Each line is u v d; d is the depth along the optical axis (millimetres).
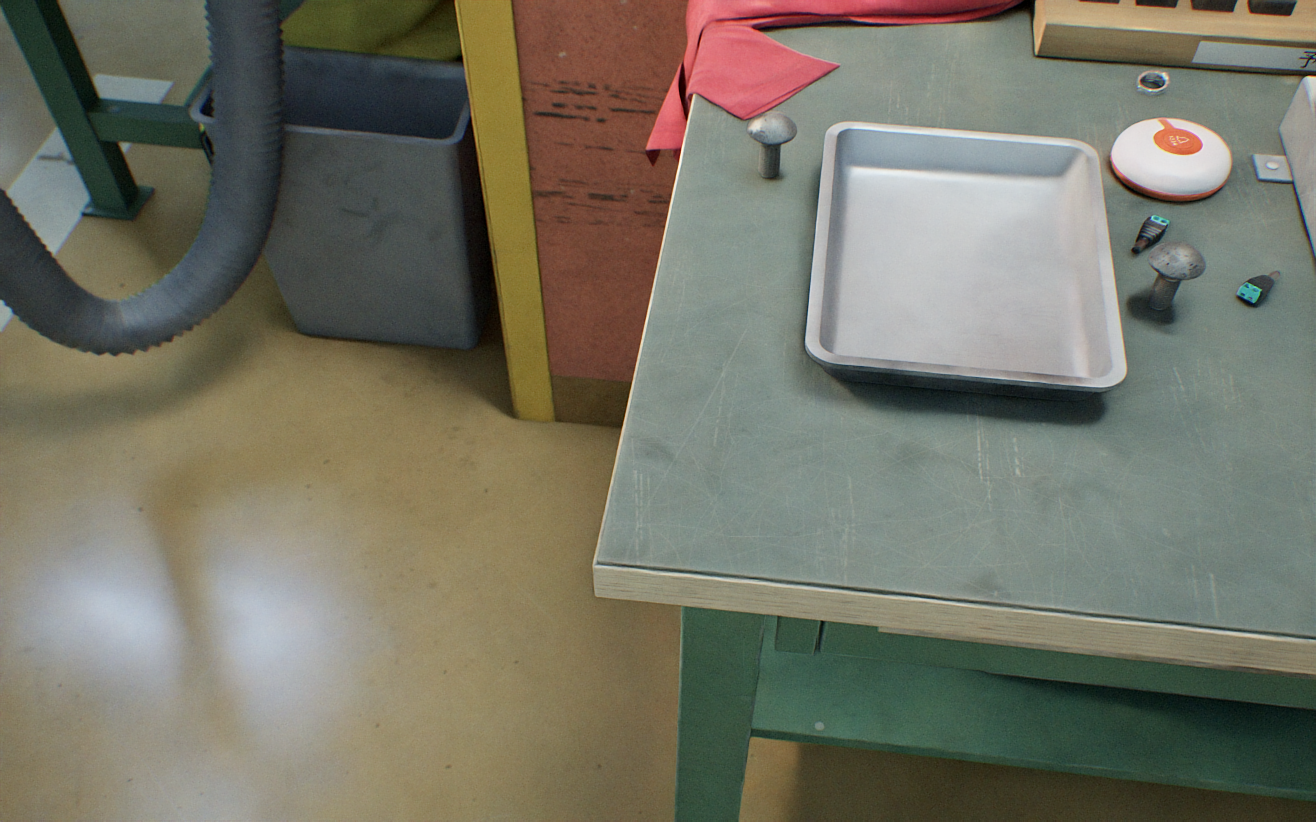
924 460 690
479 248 1741
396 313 1774
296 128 1508
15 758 1399
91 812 1362
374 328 1806
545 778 1403
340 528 1614
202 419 1725
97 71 2236
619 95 1312
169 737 1421
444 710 1452
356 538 1605
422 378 1790
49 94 1825
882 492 674
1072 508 672
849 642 769
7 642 1492
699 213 822
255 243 1540
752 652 791
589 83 1305
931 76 932
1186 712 1276
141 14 2357
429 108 1656
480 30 1265
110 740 1416
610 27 1251
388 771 1402
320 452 1695
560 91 1316
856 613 649
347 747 1419
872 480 680
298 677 1474
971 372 694
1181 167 833
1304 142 850
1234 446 705
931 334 753
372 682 1473
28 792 1375
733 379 725
